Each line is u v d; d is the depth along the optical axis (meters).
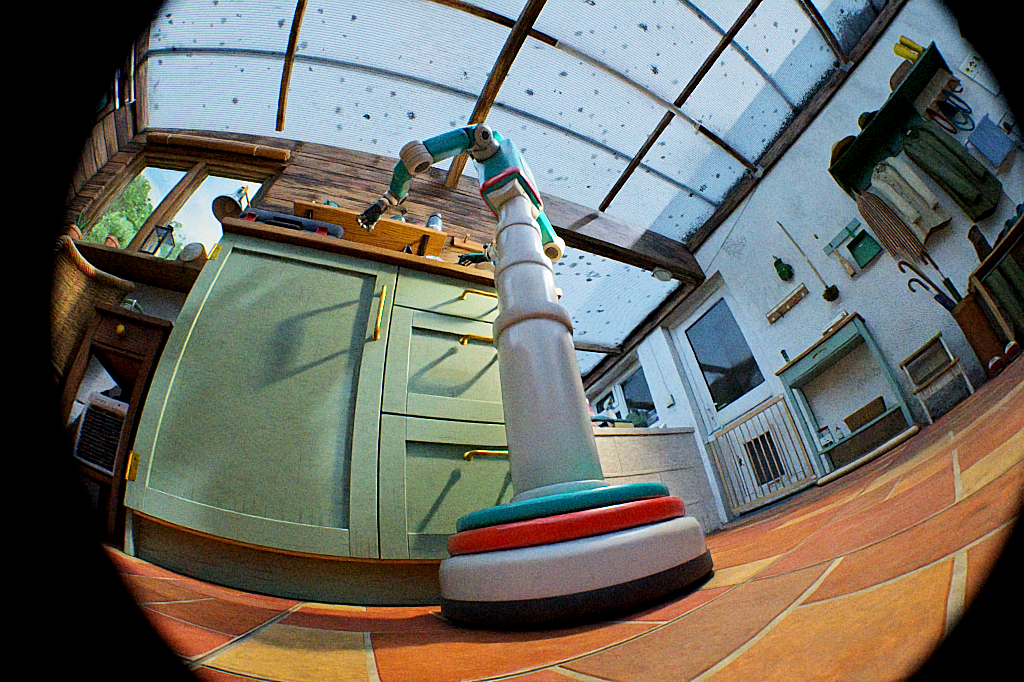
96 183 0.738
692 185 2.892
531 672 0.156
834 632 0.085
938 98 1.195
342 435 0.637
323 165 1.754
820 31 1.664
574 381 0.607
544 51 1.782
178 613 0.116
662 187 2.857
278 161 1.586
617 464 1.537
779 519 0.839
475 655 0.199
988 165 0.953
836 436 1.905
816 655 0.075
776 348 2.492
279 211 1.413
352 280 0.871
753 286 2.773
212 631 0.117
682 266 3.106
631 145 2.469
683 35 1.780
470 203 2.196
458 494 0.687
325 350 0.723
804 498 1.315
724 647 0.127
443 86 1.827
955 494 0.141
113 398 0.462
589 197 2.806
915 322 1.521
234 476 0.460
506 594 0.304
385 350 0.800
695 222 3.281
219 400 0.518
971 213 1.083
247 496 0.456
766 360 2.668
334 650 0.172
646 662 0.140
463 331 0.949
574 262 2.896
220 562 0.372
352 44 1.432
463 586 0.334
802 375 2.037
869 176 1.834
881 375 1.698
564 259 2.846
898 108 1.475
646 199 2.937
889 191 1.591
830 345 1.882
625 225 3.024
